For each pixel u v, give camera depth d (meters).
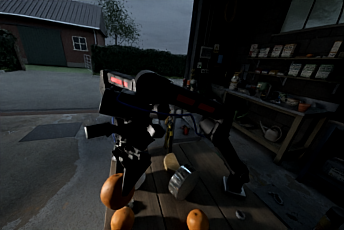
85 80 6.704
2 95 3.686
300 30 2.136
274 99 2.284
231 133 2.782
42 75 6.889
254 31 2.866
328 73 1.728
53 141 2.034
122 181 0.275
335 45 1.702
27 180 1.415
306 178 1.791
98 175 1.534
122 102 0.275
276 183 1.659
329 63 1.869
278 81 2.467
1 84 4.667
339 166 1.455
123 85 0.507
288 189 1.595
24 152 1.780
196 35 3.070
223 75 3.665
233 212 0.504
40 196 1.273
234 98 3.263
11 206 1.179
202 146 0.887
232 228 0.456
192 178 0.518
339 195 1.590
